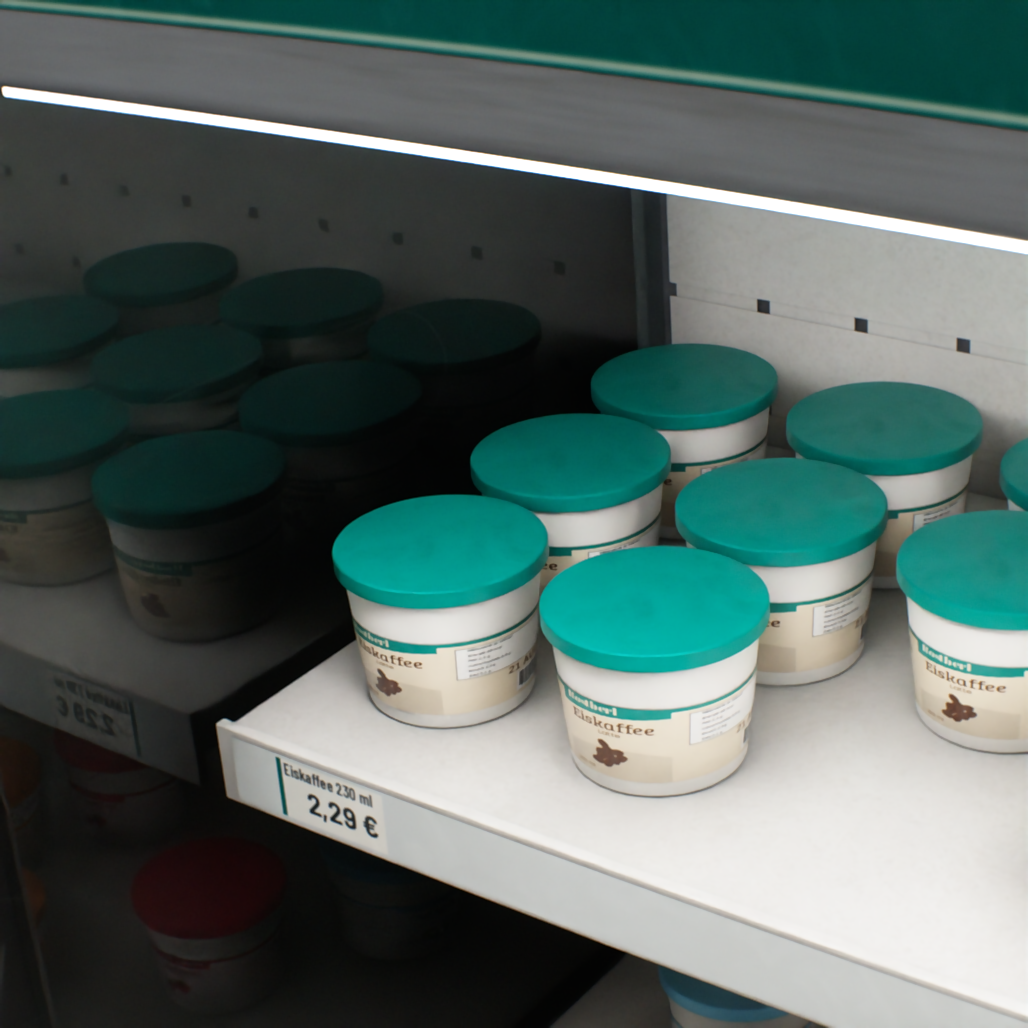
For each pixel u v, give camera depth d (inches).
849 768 35.80
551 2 21.87
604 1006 50.80
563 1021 50.39
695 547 37.54
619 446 40.77
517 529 37.91
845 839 33.98
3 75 27.46
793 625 37.49
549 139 22.63
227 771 38.40
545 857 34.18
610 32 21.59
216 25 24.80
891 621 40.13
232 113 25.33
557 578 36.19
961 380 43.94
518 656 37.56
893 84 19.93
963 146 19.78
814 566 36.92
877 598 40.96
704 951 32.88
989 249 42.33
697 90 21.29
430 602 36.09
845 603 37.64
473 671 37.08
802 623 37.48
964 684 35.33
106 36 26.00
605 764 35.34
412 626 36.59
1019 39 18.97
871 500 38.08
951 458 39.80
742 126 21.14
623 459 40.24
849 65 20.13
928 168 20.10
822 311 45.34
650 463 40.01
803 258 45.06
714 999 46.00
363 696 38.89
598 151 22.32
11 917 37.06
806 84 20.49
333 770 36.56
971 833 33.87
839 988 31.49
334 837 37.31
